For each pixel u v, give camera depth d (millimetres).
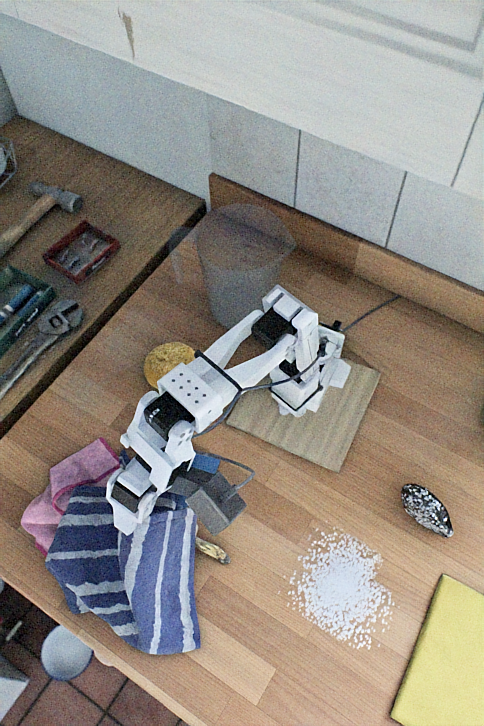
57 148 1092
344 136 356
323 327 770
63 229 989
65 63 961
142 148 1014
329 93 339
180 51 378
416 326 874
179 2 350
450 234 773
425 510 690
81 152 1085
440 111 310
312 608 680
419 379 829
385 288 907
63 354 867
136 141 1009
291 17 318
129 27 387
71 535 688
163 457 524
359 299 901
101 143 1070
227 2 333
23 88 1078
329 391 813
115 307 929
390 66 307
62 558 679
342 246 891
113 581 684
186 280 928
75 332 883
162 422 511
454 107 304
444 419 797
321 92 342
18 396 830
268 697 636
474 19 276
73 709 1439
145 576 634
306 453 767
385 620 672
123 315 897
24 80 1058
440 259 815
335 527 727
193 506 531
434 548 711
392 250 853
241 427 789
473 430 788
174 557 667
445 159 329
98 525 704
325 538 720
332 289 912
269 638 666
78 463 766
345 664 651
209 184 958
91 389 833
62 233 984
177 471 534
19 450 788
